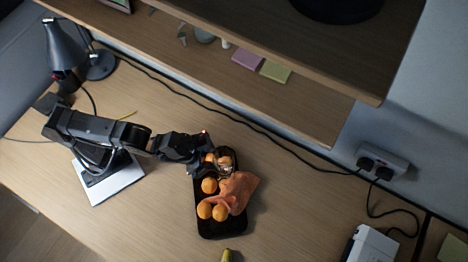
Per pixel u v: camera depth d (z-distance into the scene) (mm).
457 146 827
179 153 786
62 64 1122
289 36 430
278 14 448
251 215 1167
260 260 1102
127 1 922
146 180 1231
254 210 1174
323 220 1155
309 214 1165
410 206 1171
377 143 1011
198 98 1385
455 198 1026
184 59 886
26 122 1349
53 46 1093
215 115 1348
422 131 854
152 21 947
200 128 1322
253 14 448
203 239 1134
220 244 1126
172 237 1139
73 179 1238
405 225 1143
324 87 838
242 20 444
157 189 1215
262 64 874
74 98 1396
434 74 686
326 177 1223
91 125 825
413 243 1116
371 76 400
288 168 1241
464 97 691
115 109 1368
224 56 888
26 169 1259
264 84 846
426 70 689
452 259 1084
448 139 824
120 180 1220
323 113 805
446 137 822
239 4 457
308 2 438
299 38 429
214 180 1171
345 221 1153
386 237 1061
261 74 857
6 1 1218
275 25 439
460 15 556
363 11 431
